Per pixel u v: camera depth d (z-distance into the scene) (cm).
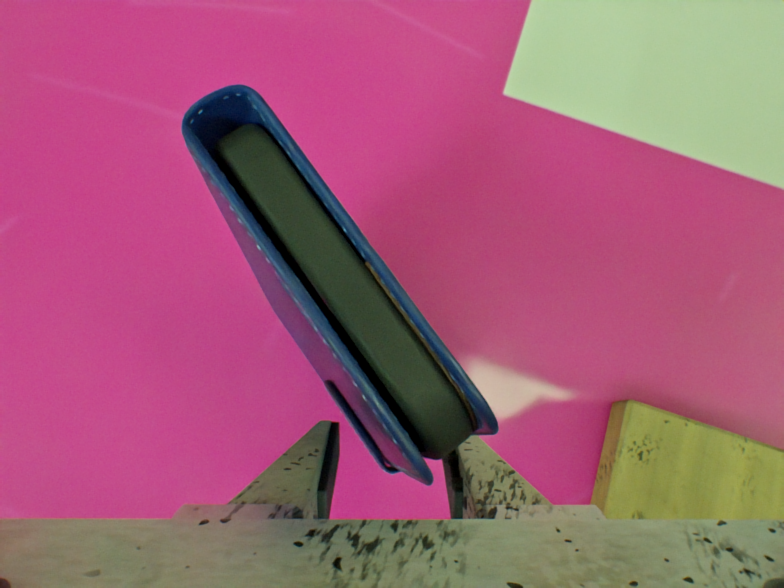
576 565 7.3
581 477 23.6
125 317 23.4
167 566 7.2
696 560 7.4
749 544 7.7
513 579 7.1
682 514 22.0
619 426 22.9
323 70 26.6
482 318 24.7
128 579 7.0
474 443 14.0
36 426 22.2
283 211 10.1
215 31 26.6
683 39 28.7
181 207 24.6
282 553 7.5
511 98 27.1
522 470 23.4
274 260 9.7
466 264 25.1
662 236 26.3
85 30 26.0
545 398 24.1
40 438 22.1
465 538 7.8
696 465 22.5
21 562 7.3
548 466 23.5
